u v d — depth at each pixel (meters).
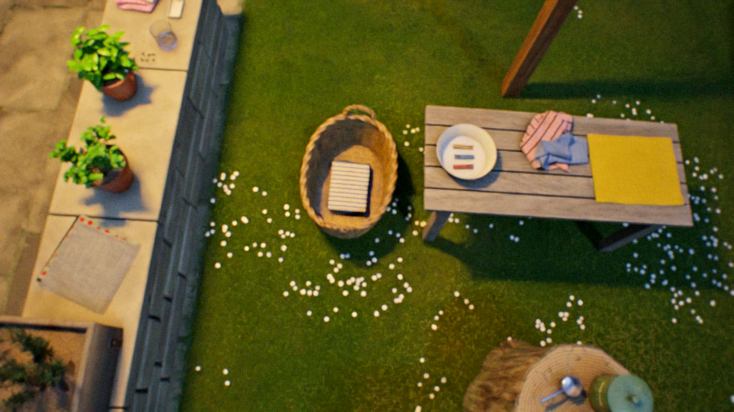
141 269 1.633
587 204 1.806
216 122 2.390
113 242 1.653
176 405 1.981
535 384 1.576
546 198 1.805
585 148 1.875
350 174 2.255
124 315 1.583
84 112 1.805
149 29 1.932
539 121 1.875
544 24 1.976
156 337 1.809
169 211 1.887
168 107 1.827
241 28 2.564
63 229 1.662
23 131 2.328
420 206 2.299
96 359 1.401
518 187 1.814
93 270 1.620
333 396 2.019
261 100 2.443
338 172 2.255
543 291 2.206
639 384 1.463
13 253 2.145
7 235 2.166
